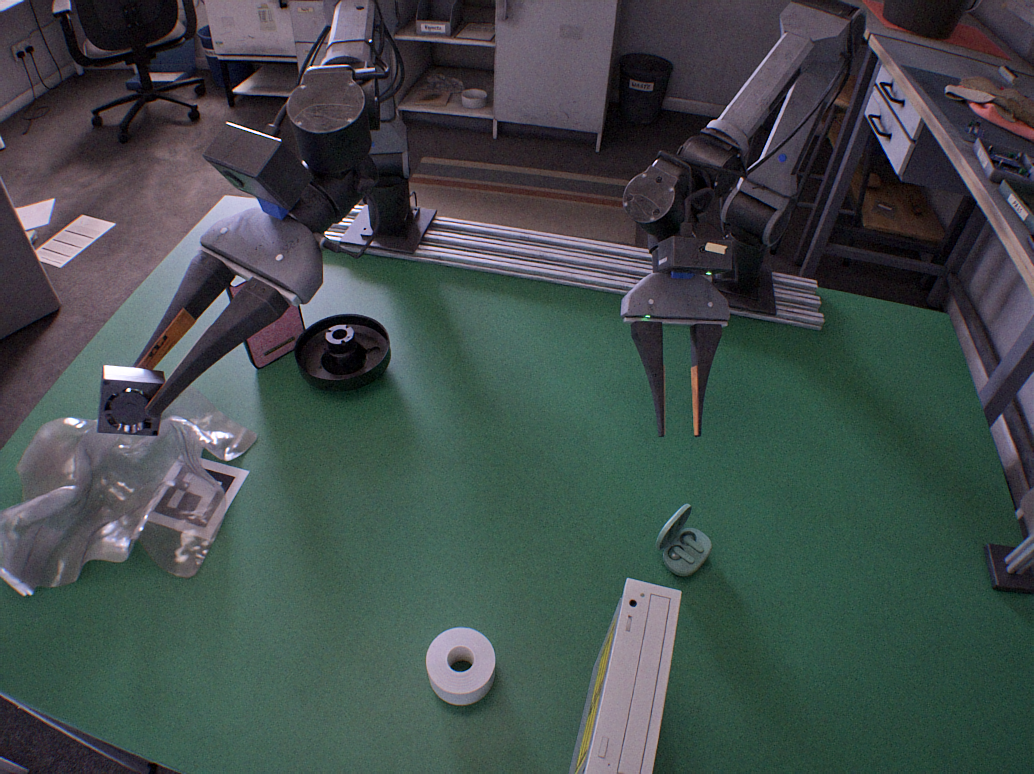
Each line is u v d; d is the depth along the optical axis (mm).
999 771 540
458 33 2666
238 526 708
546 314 979
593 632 647
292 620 637
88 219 2381
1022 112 1299
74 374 851
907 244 2183
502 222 2426
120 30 2469
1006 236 974
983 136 1222
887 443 835
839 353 953
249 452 779
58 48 3345
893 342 978
